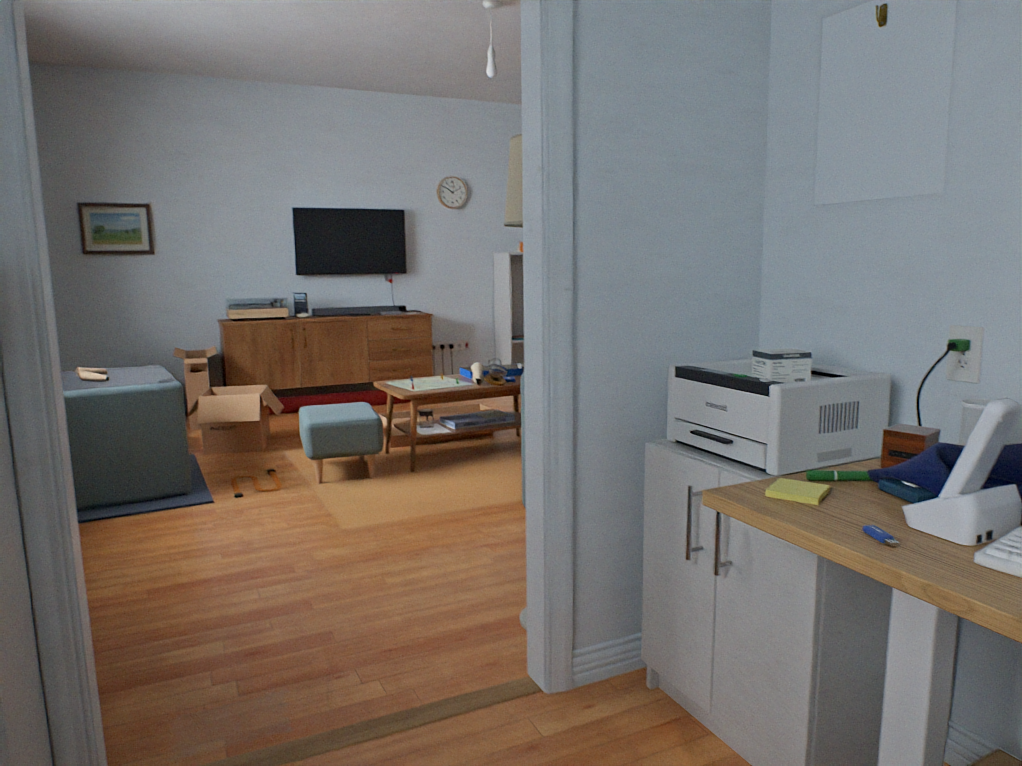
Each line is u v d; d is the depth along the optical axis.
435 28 4.323
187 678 1.955
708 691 1.632
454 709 1.801
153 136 5.228
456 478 3.787
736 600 1.524
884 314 1.655
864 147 1.667
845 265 1.740
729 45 1.839
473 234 6.379
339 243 5.802
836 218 1.753
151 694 1.881
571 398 1.762
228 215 5.515
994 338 1.435
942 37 1.479
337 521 3.165
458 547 2.855
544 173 1.663
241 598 2.431
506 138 6.387
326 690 1.894
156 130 5.230
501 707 1.812
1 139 1.217
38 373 1.289
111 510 3.304
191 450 4.442
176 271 5.415
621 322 1.815
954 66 1.462
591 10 1.663
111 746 1.674
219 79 5.359
